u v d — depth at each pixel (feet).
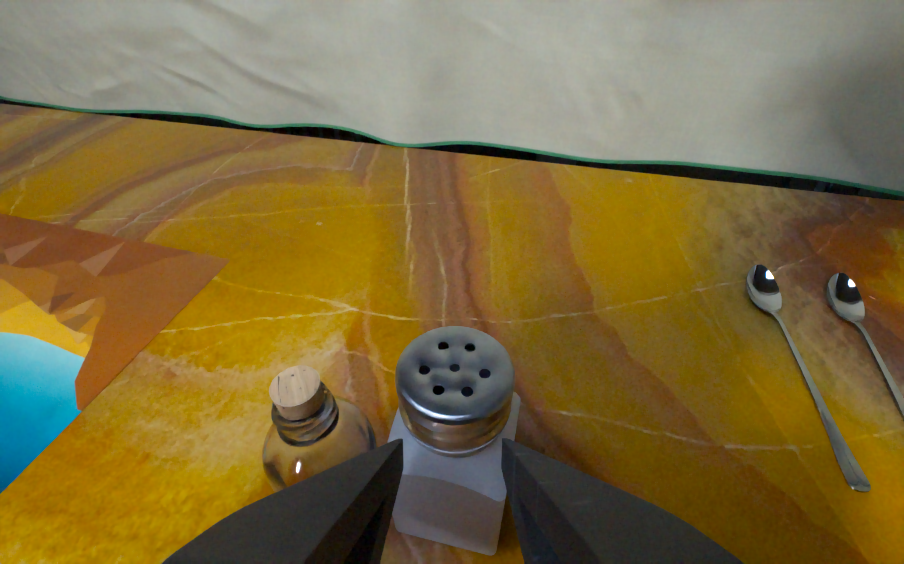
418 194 1.344
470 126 1.524
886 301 1.010
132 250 1.165
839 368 0.882
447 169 1.447
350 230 1.219
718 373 0.877
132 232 1.223
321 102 1.614
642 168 2.897
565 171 1.431
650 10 1.176
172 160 1.508
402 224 1.237
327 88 1.573
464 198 1.326
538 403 0.833
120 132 1.664
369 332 0.960
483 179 1.401
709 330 0.955
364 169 1.453
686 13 1.175
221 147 1.571
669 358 0.904
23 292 1.057
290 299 1.033
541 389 0.855
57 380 0.879
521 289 1.049
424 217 1.259
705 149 1.405
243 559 0.218
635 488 0.721
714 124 1.353
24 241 1.197
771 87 1.256
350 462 0.368
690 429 0.793
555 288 1.051
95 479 0.740
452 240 1.184
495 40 1.330
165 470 0.750
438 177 1.413
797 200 1.301
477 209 1.285
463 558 0.652
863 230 1.197
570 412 0.819
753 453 0.761
